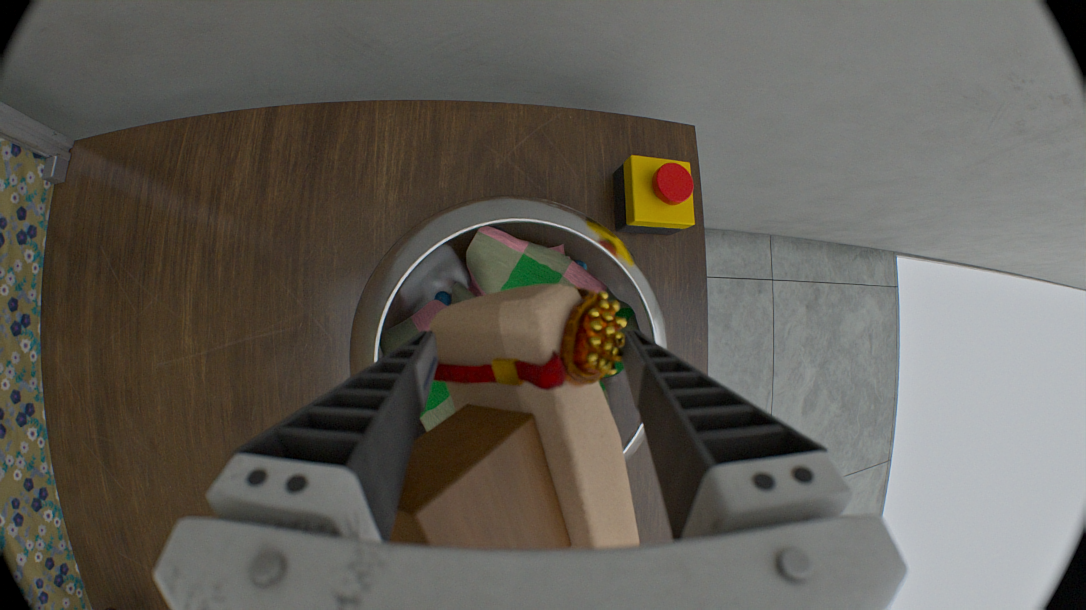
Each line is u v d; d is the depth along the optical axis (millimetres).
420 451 129
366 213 395
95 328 327
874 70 366
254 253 372
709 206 1031
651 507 433
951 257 1475
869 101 435
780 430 84
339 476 71
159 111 425
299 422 90
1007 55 240
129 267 340
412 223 403
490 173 419
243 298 368
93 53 259
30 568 206
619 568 51
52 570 241
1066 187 469
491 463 120
